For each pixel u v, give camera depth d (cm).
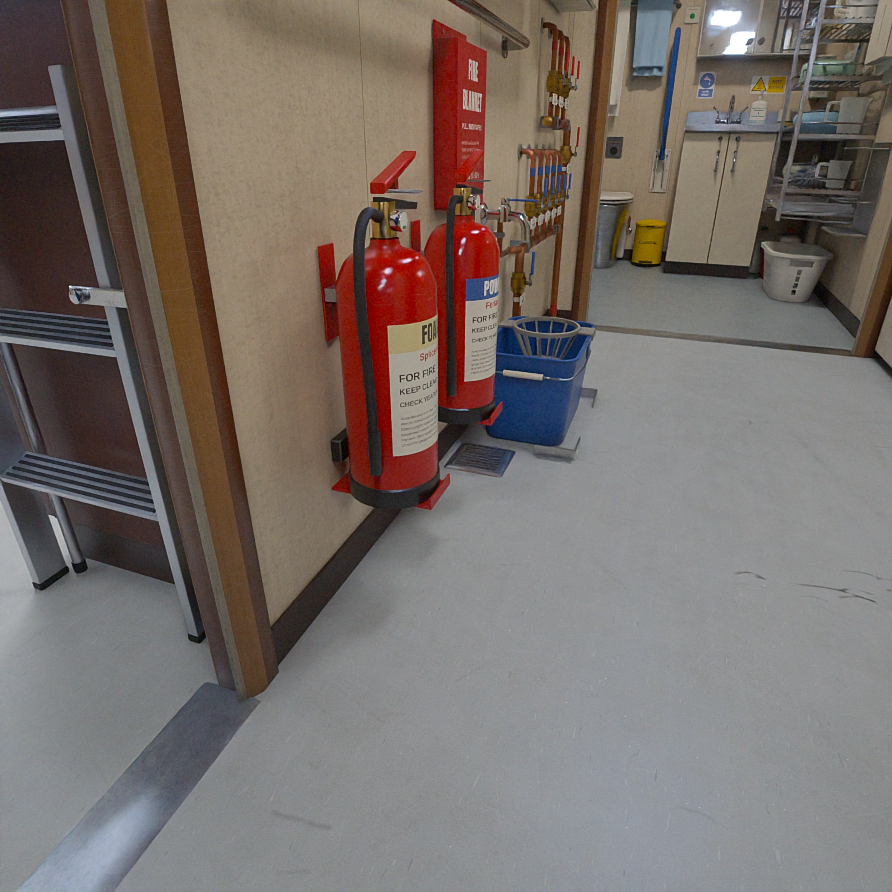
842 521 126.3
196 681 88.3
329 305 88.0
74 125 61.7
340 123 84.8
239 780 74.3
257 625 82.6
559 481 141.9
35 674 89.0
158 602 103.8
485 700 85.5
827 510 130.2
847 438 162.9
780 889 62.5
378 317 79.9
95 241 67.3
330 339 90.9
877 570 111.3
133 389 75.4
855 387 198.3
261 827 69.0
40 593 105.6
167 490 83.4
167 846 66.8
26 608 102.1
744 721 81.9
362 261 75.3
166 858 65.6
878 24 236.8
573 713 83.4
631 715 83.0
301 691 86.9
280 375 81.0
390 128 99.4
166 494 83.3
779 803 71.2
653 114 381.6
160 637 96.3
